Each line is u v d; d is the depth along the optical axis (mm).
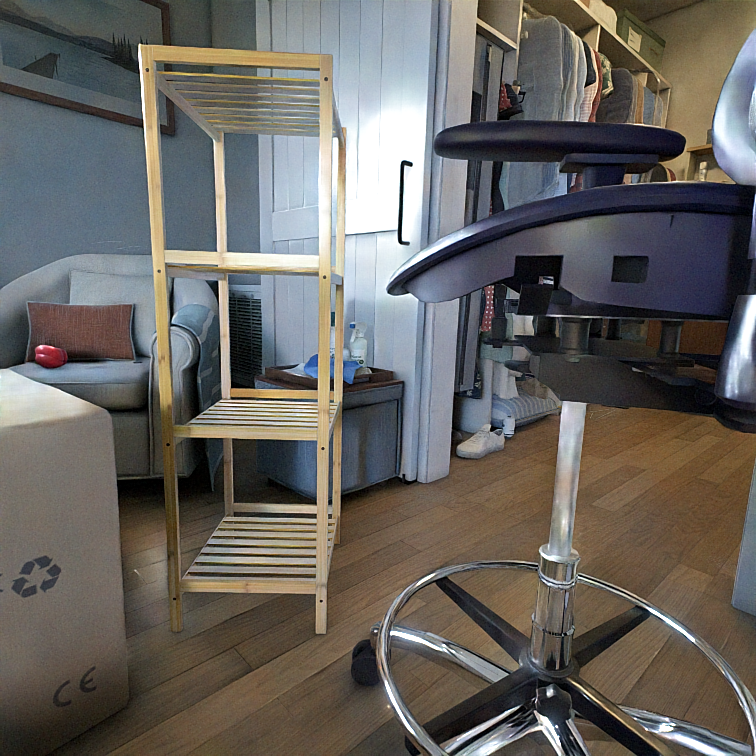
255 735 808
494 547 1423
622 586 1256
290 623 1074
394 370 1863
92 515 760
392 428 1779
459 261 431
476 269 423
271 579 1079
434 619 1102
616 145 760
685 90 3376
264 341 2522
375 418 1707
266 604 1135
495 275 416
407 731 561
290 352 2378
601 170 794
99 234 2469
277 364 2474
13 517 681
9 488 673
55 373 1574
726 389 334
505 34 2234
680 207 360
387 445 1772
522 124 774
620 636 766
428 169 1679
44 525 712
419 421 1861
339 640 1027
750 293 333
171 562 1010
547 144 774
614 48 2898
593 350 545
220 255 902
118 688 835
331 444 1577
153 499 1669
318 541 1006
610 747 810
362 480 1709
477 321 2070
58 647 752
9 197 2215
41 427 691
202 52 842
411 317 1773
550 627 654
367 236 1909
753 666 1004
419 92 1645
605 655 1013
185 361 1559
